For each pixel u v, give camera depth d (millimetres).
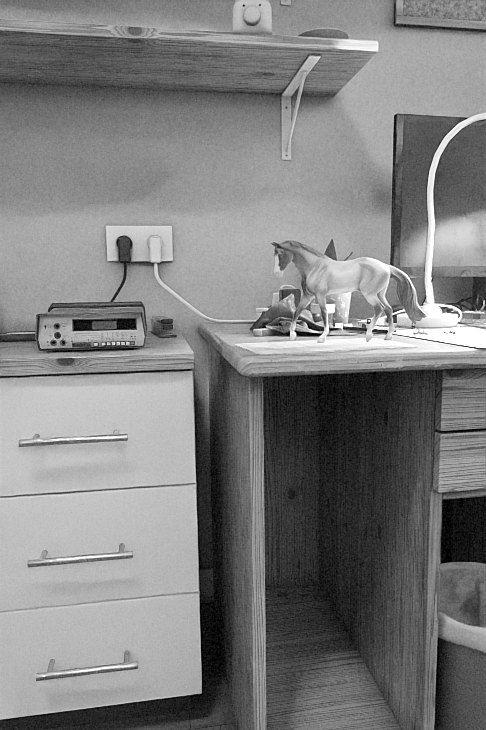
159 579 1015
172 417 979
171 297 1400
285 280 1441
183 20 1319
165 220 1373
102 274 1366
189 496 1003
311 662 1165
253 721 859
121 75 1235
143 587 1012
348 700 1058
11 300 1340
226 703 1149
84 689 1020
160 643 1032
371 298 852
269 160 1394
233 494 991
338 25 1378
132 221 1361
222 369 1083
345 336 987
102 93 1311
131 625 1018
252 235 1412
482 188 1241
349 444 1205
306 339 944
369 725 998
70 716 1092
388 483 1009
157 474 988
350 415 1192
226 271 1414
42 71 1206
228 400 1011
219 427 1171
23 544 966
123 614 1013
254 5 1125
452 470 833
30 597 981
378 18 1391
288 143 1370
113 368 935
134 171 1346
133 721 1105
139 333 1009
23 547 967
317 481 1438
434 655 893
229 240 1404
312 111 1395
